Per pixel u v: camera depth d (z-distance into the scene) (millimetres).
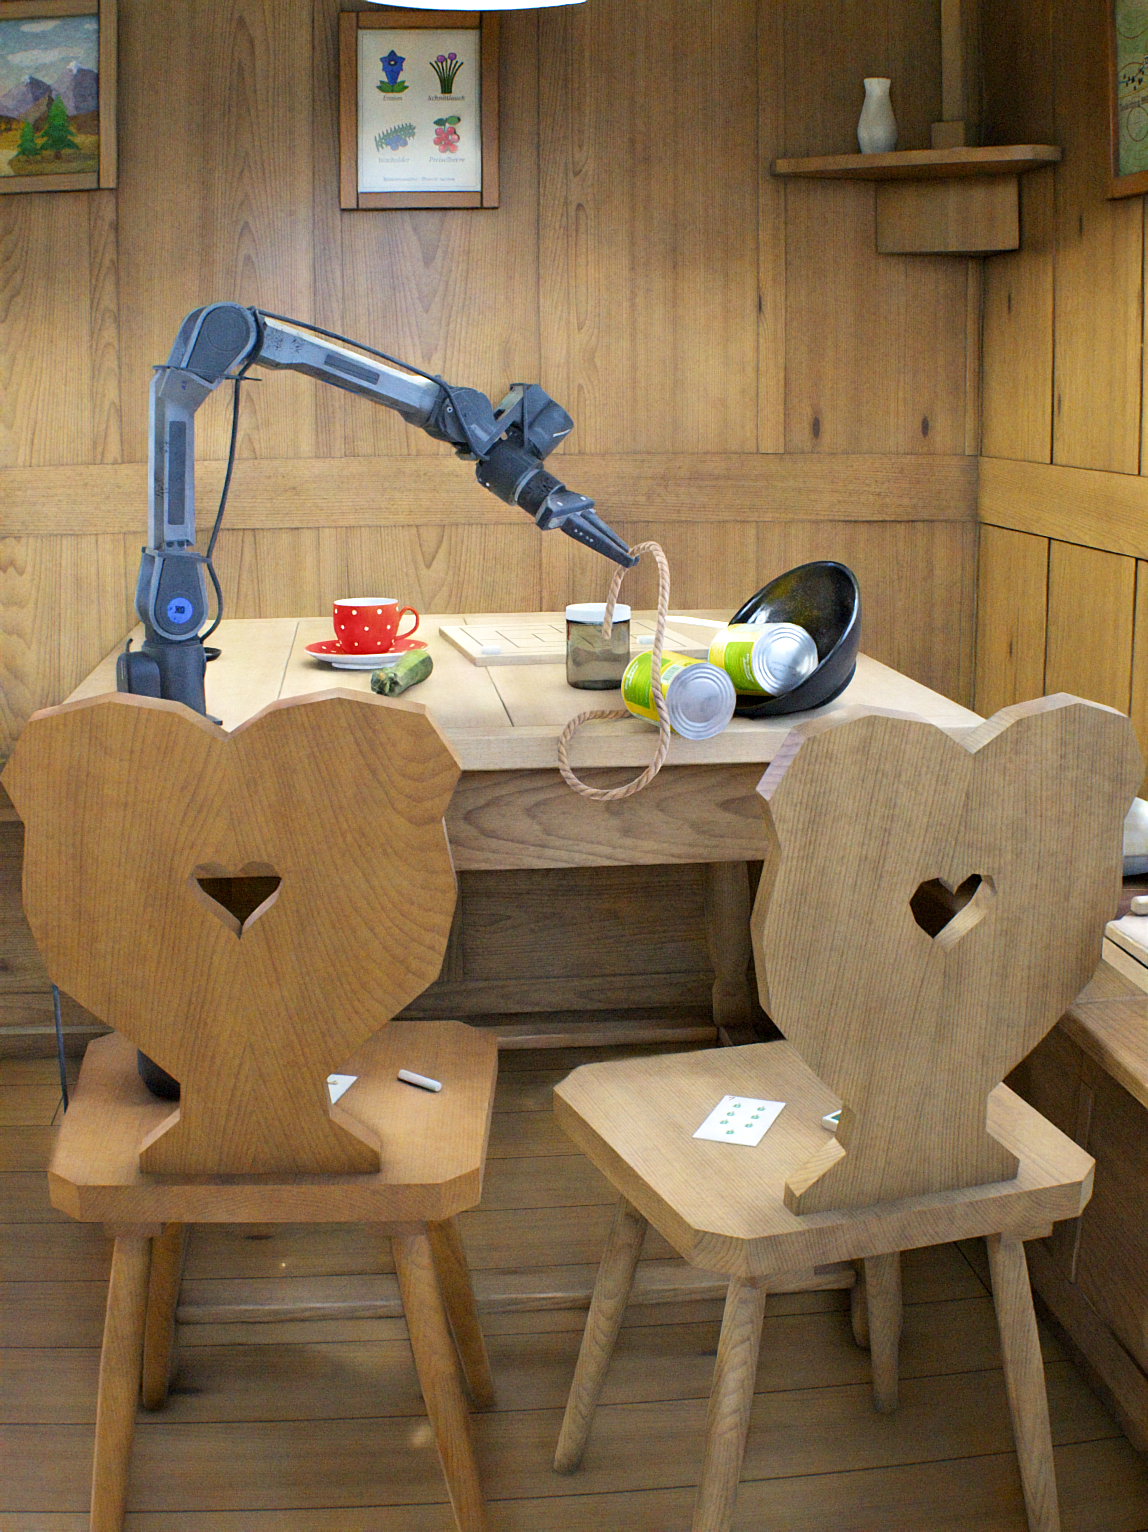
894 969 1305
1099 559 2724
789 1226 1348
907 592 3291
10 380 3026
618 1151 1492
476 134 3017
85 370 3039
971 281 3176
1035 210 2898
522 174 3054
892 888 1279
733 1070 1672
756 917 1273
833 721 1227
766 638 1785
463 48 2979
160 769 1312
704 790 1868
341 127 2975
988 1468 1745
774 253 3127
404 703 1322
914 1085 1351
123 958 1367
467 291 3087
